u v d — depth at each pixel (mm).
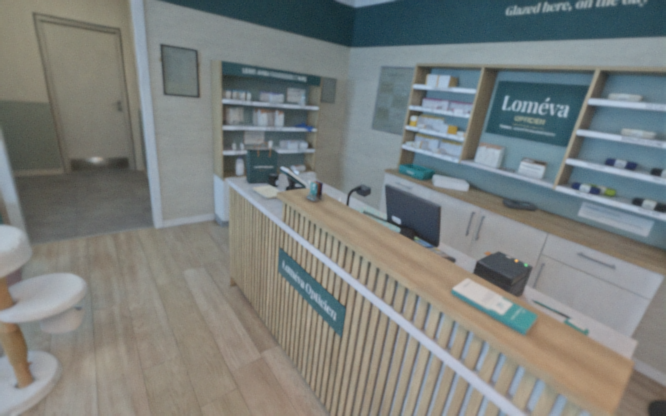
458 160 2795
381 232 1280
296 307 1667
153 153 3049
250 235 2050
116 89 4602
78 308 1679
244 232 2148
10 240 1344
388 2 3492
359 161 4218
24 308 1382
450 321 903
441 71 3076
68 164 4530
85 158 4650
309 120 3939
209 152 3390
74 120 4429
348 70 4152
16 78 3911
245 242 2141
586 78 2205
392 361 1154
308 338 1604
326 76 3974
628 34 2022
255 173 2183
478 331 801
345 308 1299
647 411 1892
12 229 1428
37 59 3967
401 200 1355
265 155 2171
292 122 3877
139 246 2941
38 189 3891
